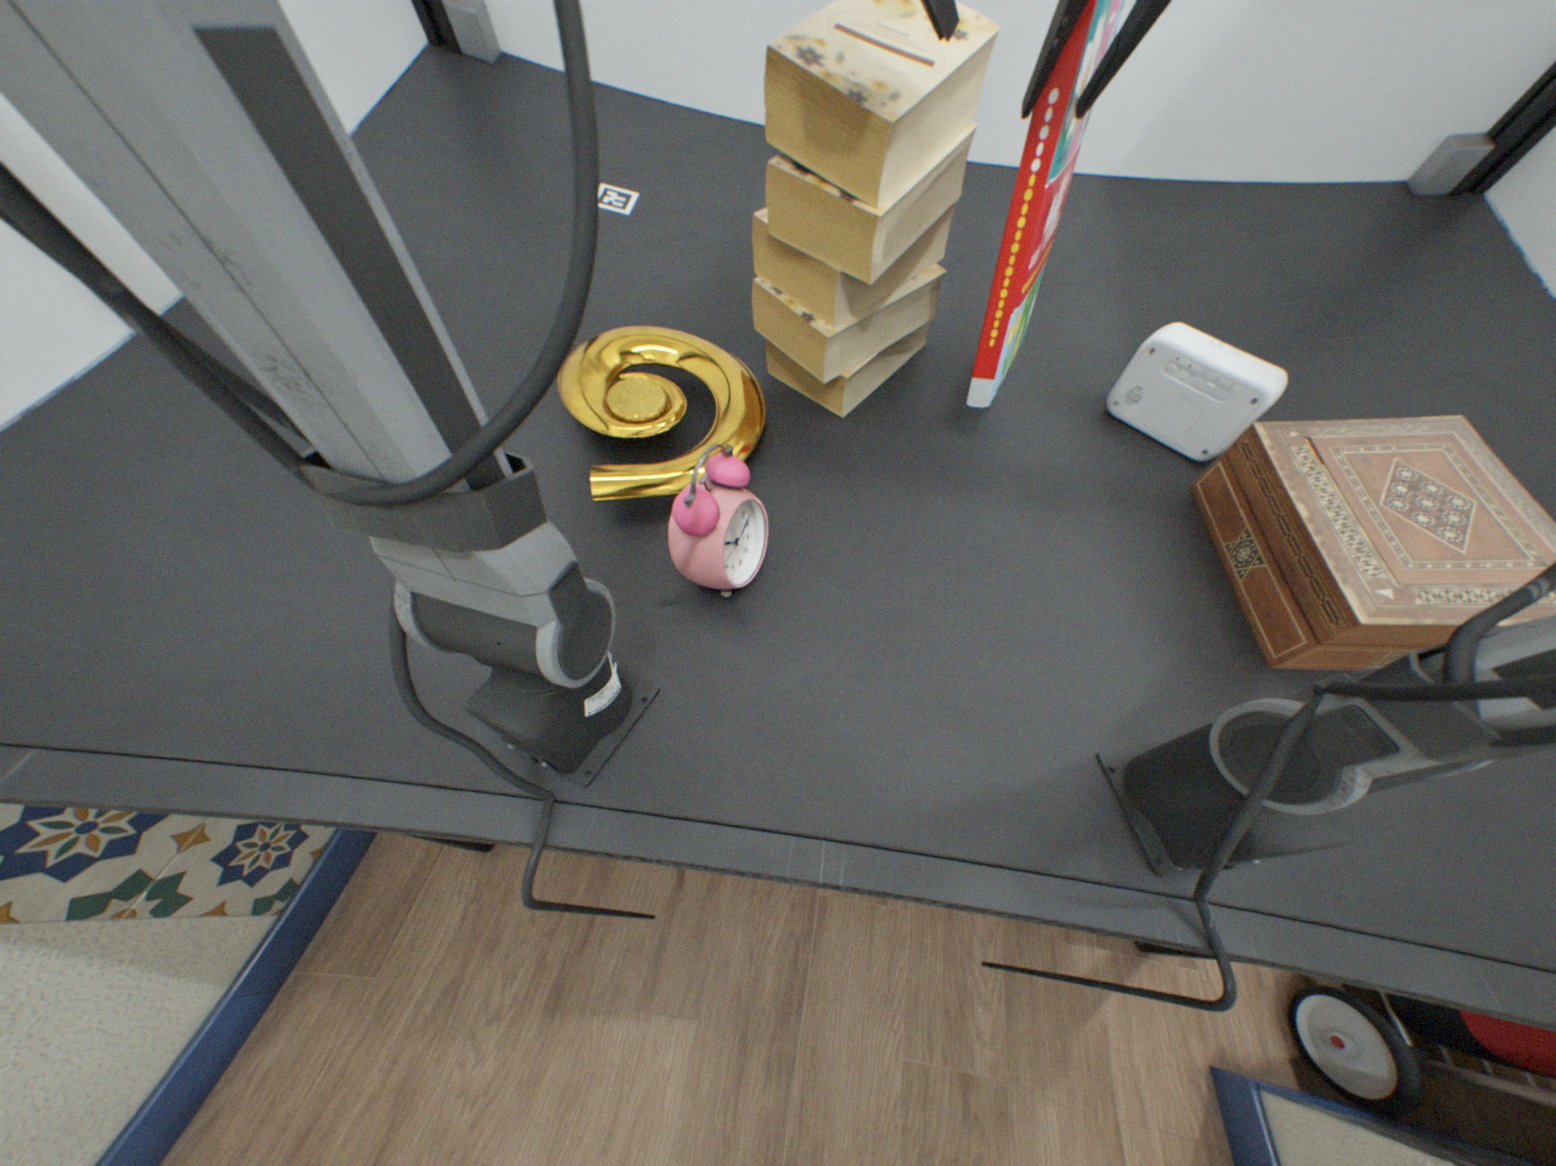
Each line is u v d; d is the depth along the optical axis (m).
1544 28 0.725
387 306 0.160
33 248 0.468
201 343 0.517
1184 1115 0.958
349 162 0.147
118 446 0.460
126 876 0.724
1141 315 0.674
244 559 0.426
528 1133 0.874
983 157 0.801
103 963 0.730
